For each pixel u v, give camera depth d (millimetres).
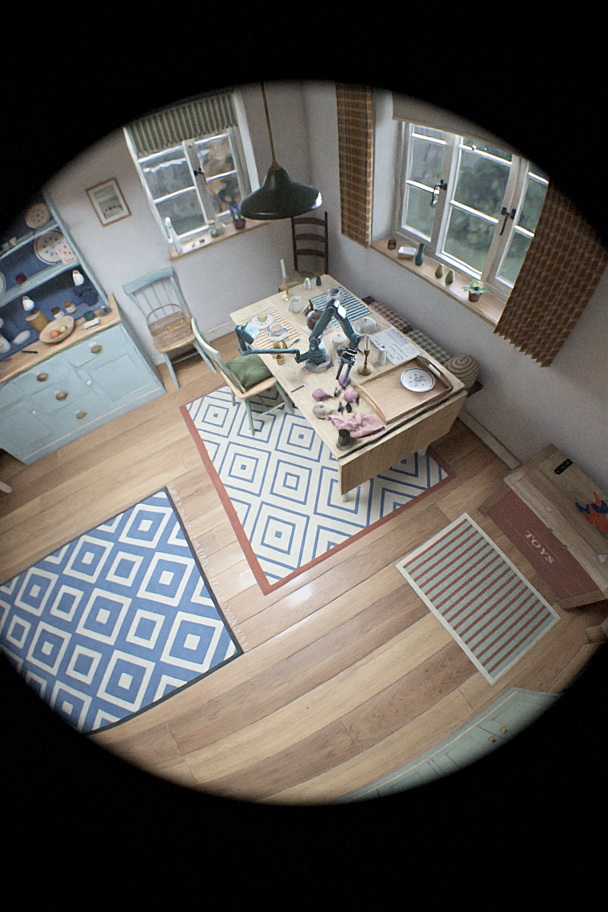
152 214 2230
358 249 2574
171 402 2922
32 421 2458
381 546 2037
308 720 1566
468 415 2371
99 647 1849
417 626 1763
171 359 3253
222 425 2703
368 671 1669
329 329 2062
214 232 2584
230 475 2433
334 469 2364
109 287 2460
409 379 1756
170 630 1881
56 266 2066
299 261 3178
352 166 1944
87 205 1950
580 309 1213
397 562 1973
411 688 1595
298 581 1978
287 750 1490
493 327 1809
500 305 1842
